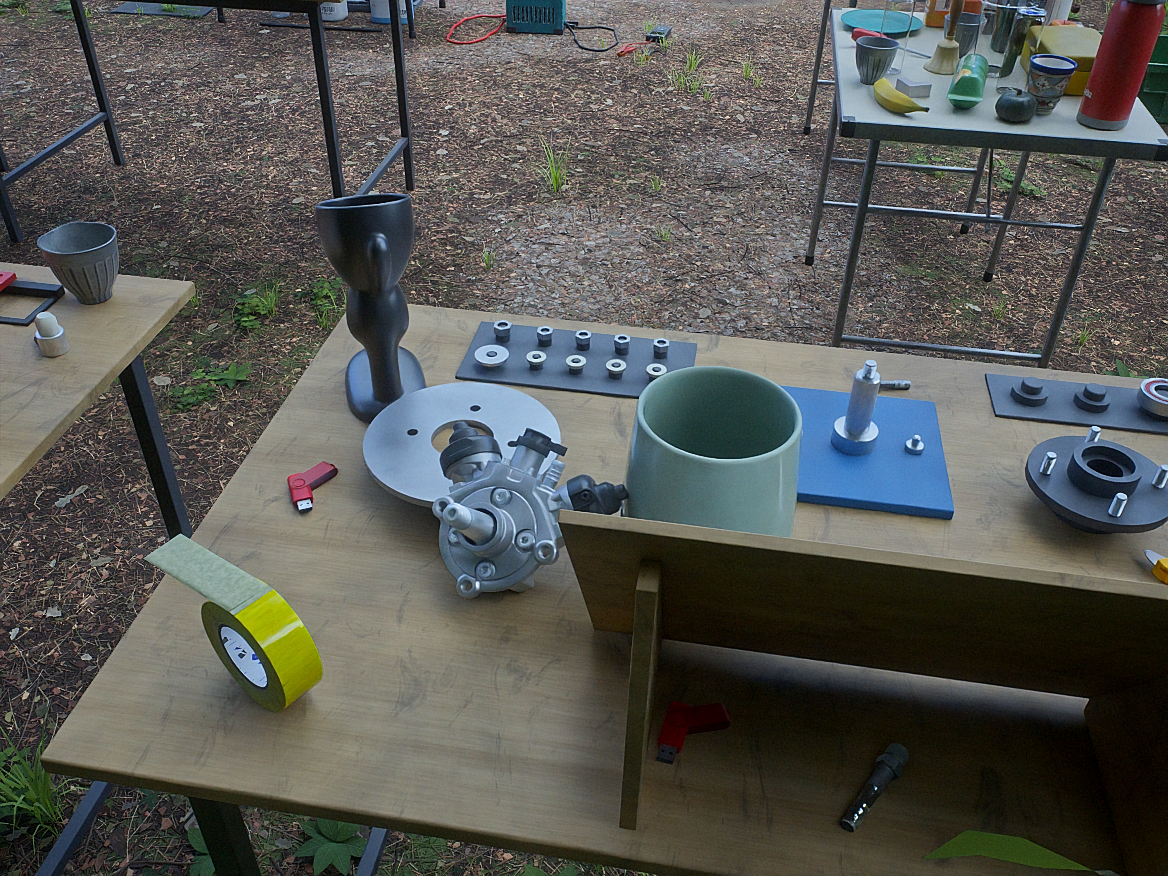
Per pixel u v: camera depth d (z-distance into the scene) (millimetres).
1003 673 745
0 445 1029
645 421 809
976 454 1043
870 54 2057
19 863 1479
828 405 1086
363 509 962
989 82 2136
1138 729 693
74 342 1182
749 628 732
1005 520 964
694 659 825
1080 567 916
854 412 1002
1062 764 753
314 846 1493
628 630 815
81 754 746
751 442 907
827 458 1015
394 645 832
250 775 734
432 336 1205
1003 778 742
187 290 1286
